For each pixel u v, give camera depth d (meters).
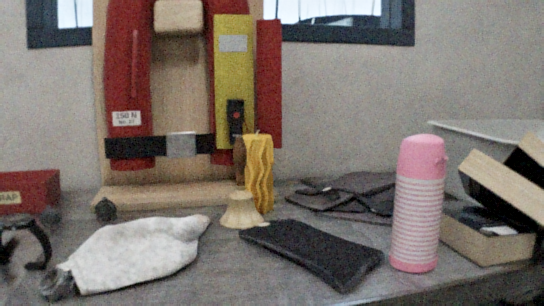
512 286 0.540
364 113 1.080
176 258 0.554
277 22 0.842
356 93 1.064
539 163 0.577
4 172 0.845
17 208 0.763
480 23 1.108
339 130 1.074
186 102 0.935
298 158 1.064
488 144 0.742
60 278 0.480
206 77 0.934
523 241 0.558
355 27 1.022
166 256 0.552
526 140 0.600
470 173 0.626
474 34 1.110
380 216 0.760
